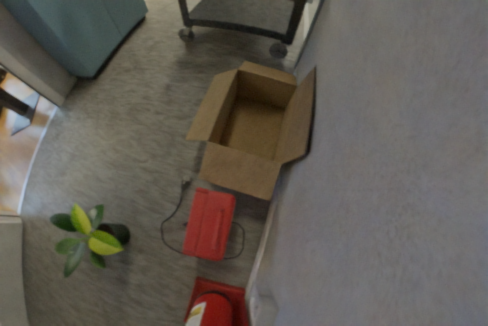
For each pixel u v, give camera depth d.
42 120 0.821
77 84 0.901
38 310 0.431
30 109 0.845
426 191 0.093
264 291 0.365
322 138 0.373
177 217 0.676
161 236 0.650
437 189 0.081
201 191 0.480
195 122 0.650
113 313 0.517
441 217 0.071
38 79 0.601
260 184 0.555
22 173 0.700
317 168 0.363
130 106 0.829
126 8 0.824
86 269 0.575
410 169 0.118
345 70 0.299
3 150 0.748
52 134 0.786
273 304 0.301
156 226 0.662
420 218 0.092
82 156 0.745
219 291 0.578
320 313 0.166
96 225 0.487
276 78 0.649
